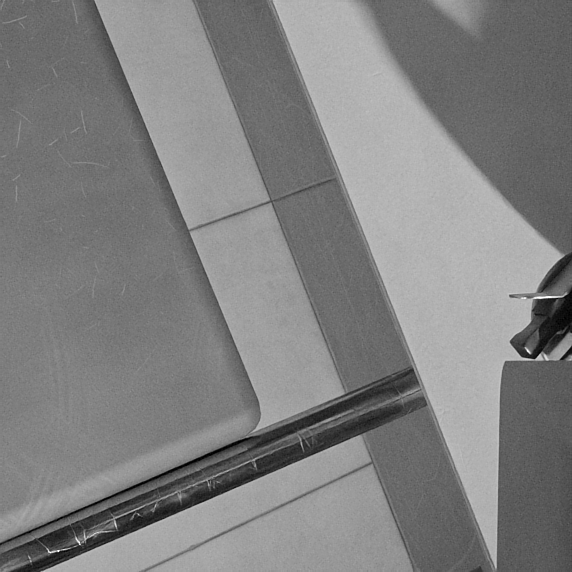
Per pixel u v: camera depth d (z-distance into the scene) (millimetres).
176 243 727
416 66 354
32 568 684
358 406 743
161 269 722
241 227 1651
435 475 1677
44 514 683
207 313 723
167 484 709
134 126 737
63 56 735
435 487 1673
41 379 694
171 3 1683
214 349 719
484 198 346
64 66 734
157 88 1650
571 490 78
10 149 717
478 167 345
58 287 707
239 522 1566
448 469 1686
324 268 1682
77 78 734
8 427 685
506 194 340
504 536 103
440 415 384
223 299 1621
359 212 390
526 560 92
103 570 1494
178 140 1645
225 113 1677
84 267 712
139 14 1663
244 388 720
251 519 1573
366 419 743
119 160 729
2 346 693
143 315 714
